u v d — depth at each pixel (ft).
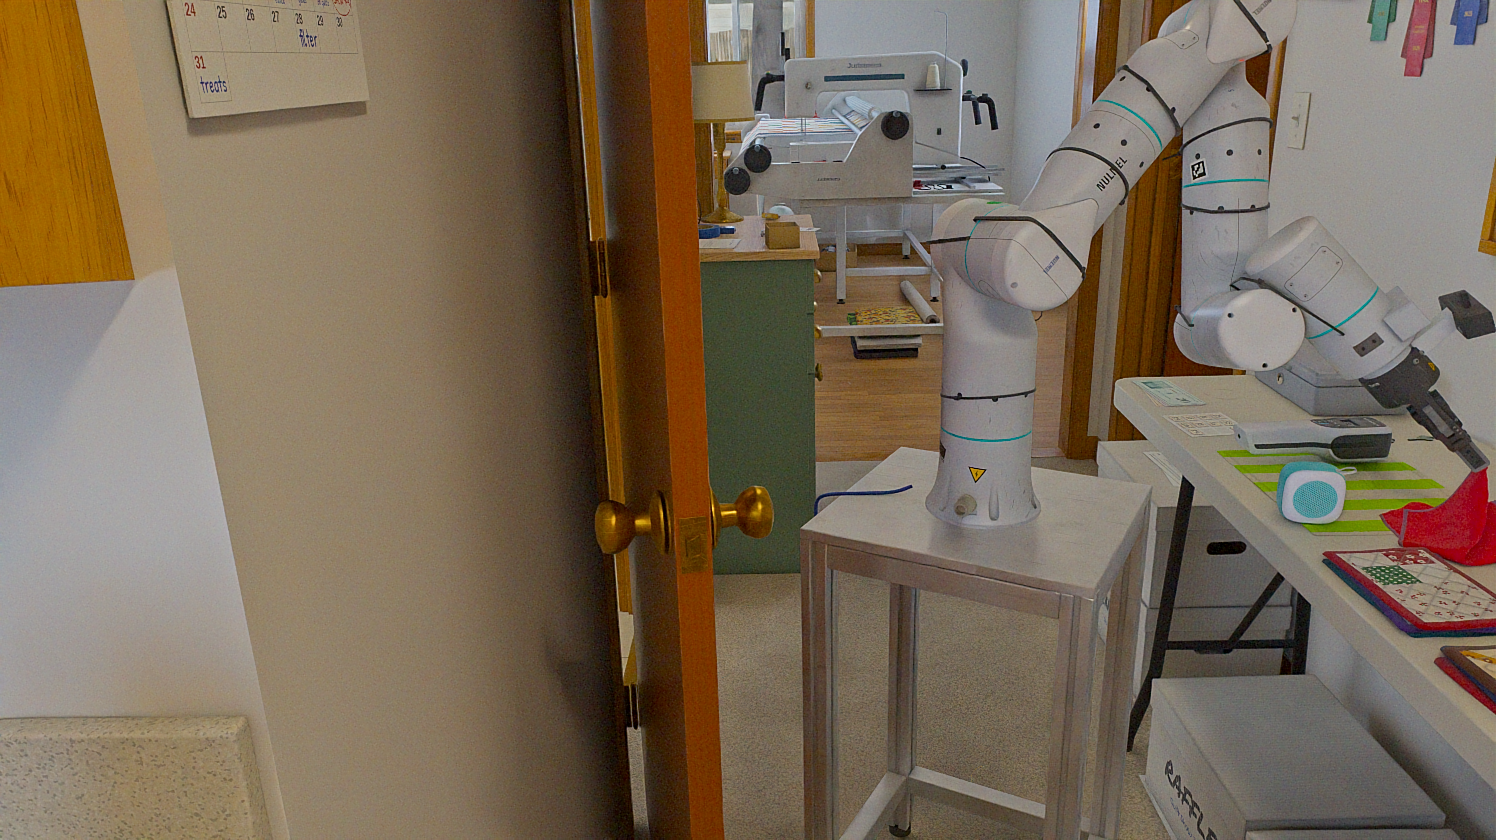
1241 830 5.462
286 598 2.125
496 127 3.812
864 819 5.955
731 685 8.106
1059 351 16.809
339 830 2.354
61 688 2.019
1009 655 8.394
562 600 4.788
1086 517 4.871
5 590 1.955
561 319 4.893
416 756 2.854
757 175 15.163
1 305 1.784
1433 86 5.912
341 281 2.425
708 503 3.253
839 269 20.263
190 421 1.842
